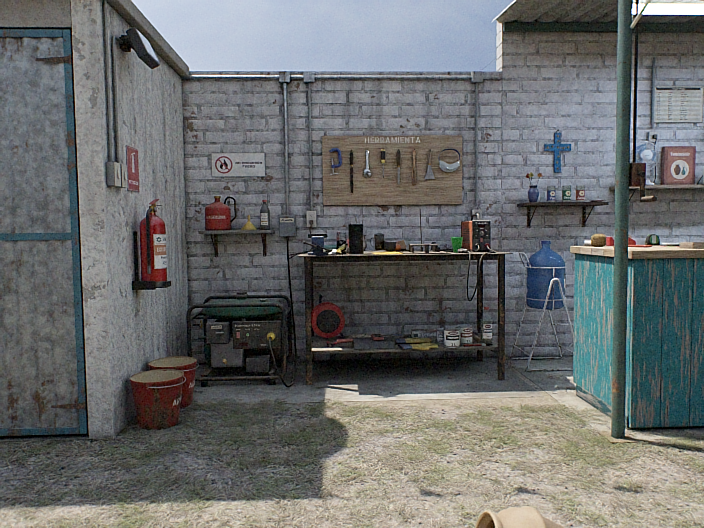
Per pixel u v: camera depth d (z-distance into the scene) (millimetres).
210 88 4104
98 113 2624
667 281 2696
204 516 1975
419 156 4182
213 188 4148
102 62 2655
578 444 2585
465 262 4270
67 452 2542
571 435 2683
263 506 2042
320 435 2721
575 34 4199
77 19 2595
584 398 3226
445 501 2064
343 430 2805
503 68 4190
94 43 2604
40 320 2677
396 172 4181
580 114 4239
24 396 2695
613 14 3944
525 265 4288
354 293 4242
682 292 2703
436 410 3097
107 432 2717
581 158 4258
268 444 2618
